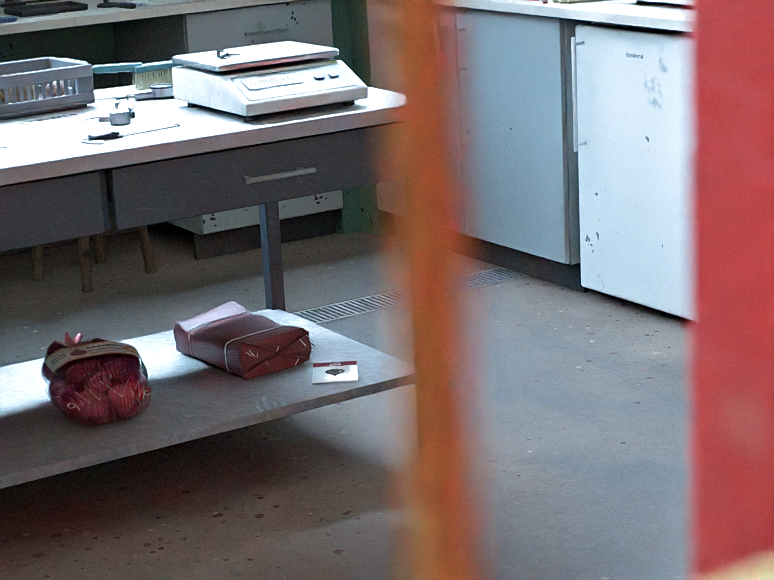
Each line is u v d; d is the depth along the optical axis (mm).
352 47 6234
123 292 5756
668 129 4898
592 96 5157
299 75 3824
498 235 5674
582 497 3857
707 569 285
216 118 3792
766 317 262
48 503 3989
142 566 3623
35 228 3443
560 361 4803
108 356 3918
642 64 4940
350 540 3696
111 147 3517
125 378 3797
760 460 269
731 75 258
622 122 5062
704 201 269
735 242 264
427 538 117
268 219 4565
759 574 143
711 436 277
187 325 4244
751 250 262
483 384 4647
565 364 4775
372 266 5915
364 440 4280
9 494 4056
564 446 4168
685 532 3645
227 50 3997
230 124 3708
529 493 3896
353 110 3799
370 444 4251
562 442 4195
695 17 263
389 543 3670
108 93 4230
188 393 3990
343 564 3580
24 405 3969
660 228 5007
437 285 112
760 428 267
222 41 5934
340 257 6058
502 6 5379
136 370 3886
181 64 4287
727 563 280
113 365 3817
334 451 4217
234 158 3652
